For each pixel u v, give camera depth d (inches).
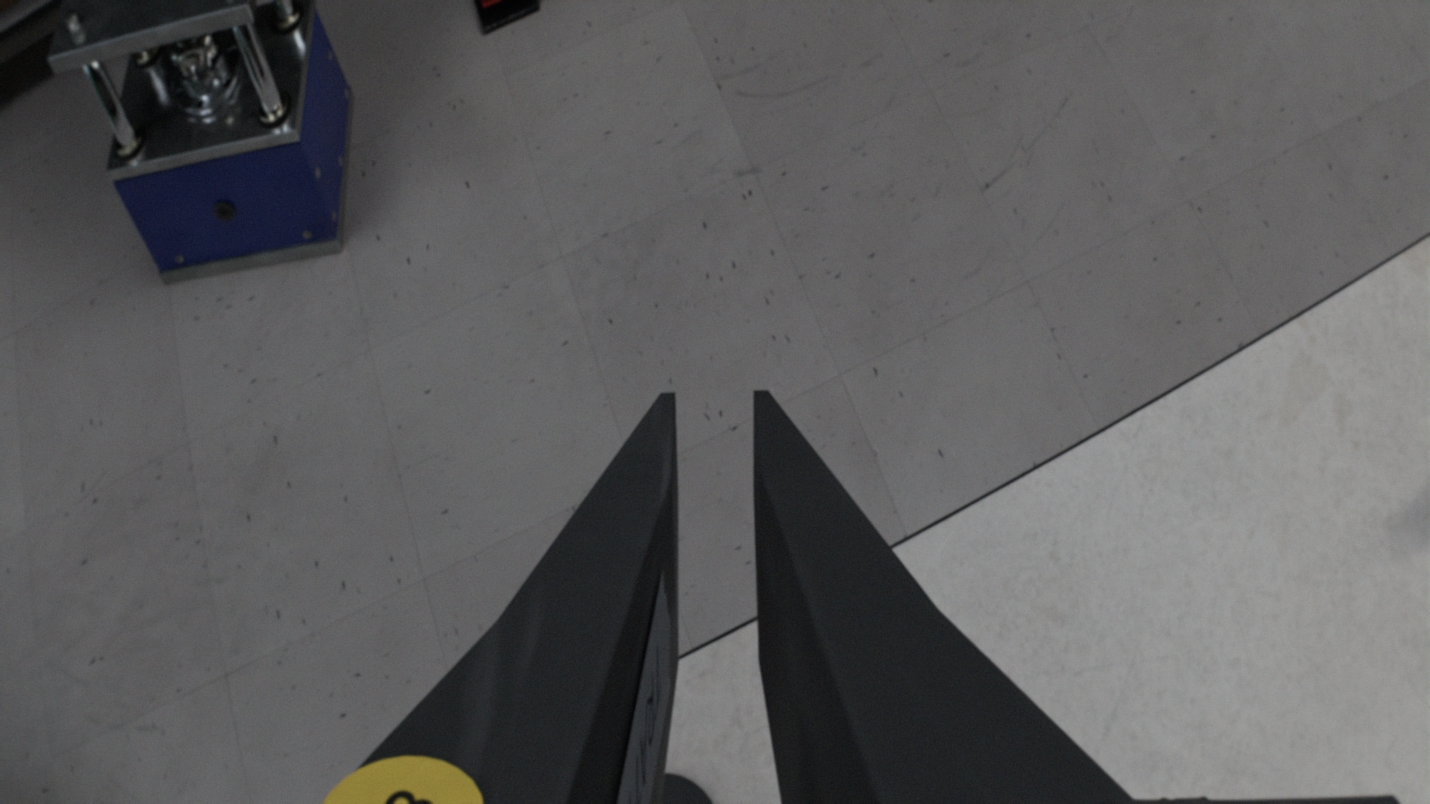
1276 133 72.23
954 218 70.05
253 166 64.20
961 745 3.09
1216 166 71.23
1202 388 25.03
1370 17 76.39
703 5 77.10
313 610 61.63
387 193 72.10
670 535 4.38
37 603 61.89
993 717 3.18
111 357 68.27
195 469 65.08
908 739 3.12
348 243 70.76
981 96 73.59
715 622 60.93
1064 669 22.74
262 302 69.36
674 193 71.28
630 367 66.80
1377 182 70.66
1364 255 68.46
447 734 3.14
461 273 69.59
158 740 58.75
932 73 74.38
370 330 68.30
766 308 68.01
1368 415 24.62
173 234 67.25
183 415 66.50
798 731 3.96
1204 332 66.61
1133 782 21.78
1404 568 23.15
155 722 59.15
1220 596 23.16
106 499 64.46
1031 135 72.33
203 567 62.69
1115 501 24.08
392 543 63.06
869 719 3.19
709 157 72.23
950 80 74.13
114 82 77.34
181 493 64.50
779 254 69.38
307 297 69.36
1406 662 22.33
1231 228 69.39
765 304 68.11
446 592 61.91
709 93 74.17
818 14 76.52
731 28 76.24
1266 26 75.88
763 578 4.45
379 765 3.01
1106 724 22.27
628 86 74.61
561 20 77.04
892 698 3.26
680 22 76.58
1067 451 24.59
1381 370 25.05
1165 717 22.25
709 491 63.77
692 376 66.46
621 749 3.63
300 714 59.36
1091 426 64.52
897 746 3.10
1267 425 24.62
